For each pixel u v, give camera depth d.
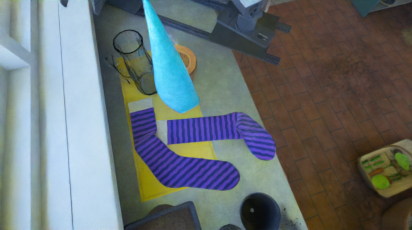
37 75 0.524
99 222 0.410
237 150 0.567
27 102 0.472
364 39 1.771
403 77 1.638
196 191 0.528
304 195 1.313
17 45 0.483
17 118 0.458
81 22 0.594
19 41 0.534
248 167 0.551
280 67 1.659
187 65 0.601
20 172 0.417
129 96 0.622
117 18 0.733
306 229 0.499
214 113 0.606
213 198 0.522
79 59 0.548
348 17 1.859
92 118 0.488
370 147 1.430
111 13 0.741
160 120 0.592
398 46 1.748
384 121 1.501
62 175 0.441
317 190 1.324
